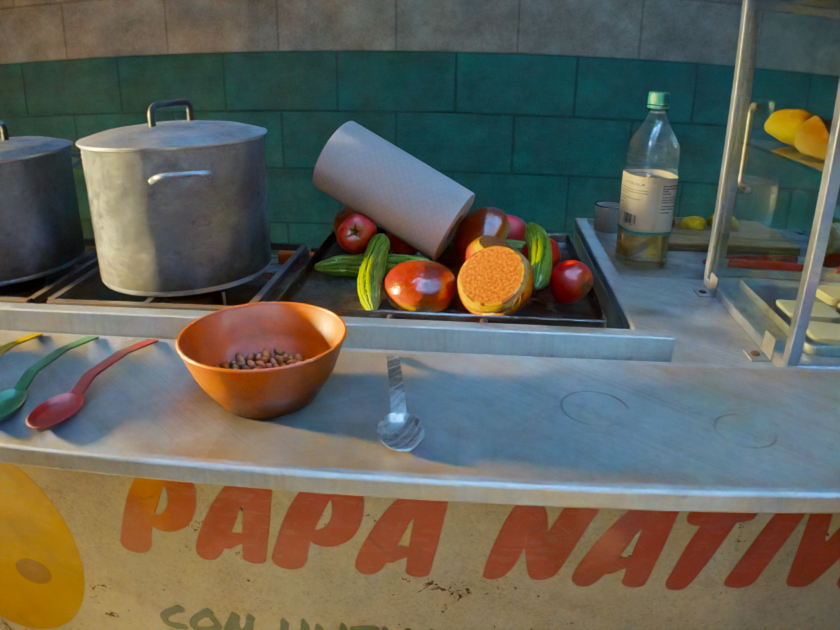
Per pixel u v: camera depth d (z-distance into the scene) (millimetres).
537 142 2197
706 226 1242
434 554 811
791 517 752
